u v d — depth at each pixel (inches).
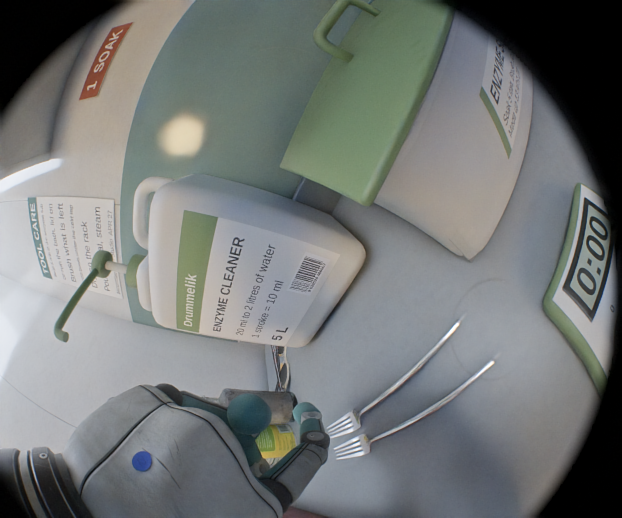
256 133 8.38
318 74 5.91
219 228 5.92
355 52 2.00
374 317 7.17
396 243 6.59
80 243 9.75
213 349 18.30
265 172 10.06
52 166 4.75
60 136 3.61
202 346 18.03
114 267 8.17
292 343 10.61
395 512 2.90
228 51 4.25
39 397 5.32
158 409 2.08
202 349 17.77
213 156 8.88
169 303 7.61
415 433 4.02
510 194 1.99
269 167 9.88
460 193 2.10
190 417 1.97
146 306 8.47
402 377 4.99
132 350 14.13
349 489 5.16
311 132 4.15
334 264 7.51
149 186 6.10
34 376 5.93
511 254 2.38
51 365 7.95
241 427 2.77
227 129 7.94
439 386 3.92
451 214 2.46
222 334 9.33
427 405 4.06
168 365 14.93
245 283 7.53
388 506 3.28
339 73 2.87
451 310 4.14
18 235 5.75
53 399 6.36
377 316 7.03
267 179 10.37
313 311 9.13
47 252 8.71
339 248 7.19
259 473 3.27
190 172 9.22
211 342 18.83
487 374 2.65
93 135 5.26
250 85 6.22
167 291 7.20
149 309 8.72
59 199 6.73
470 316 3.52
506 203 2.18
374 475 4.56
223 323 8.82
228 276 7.20
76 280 11.62
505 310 2.52
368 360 6.94
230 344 19.61
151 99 5.31
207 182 6.47
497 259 2.81
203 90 5.92
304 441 3.51
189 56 3.90
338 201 11.32
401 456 4.06
